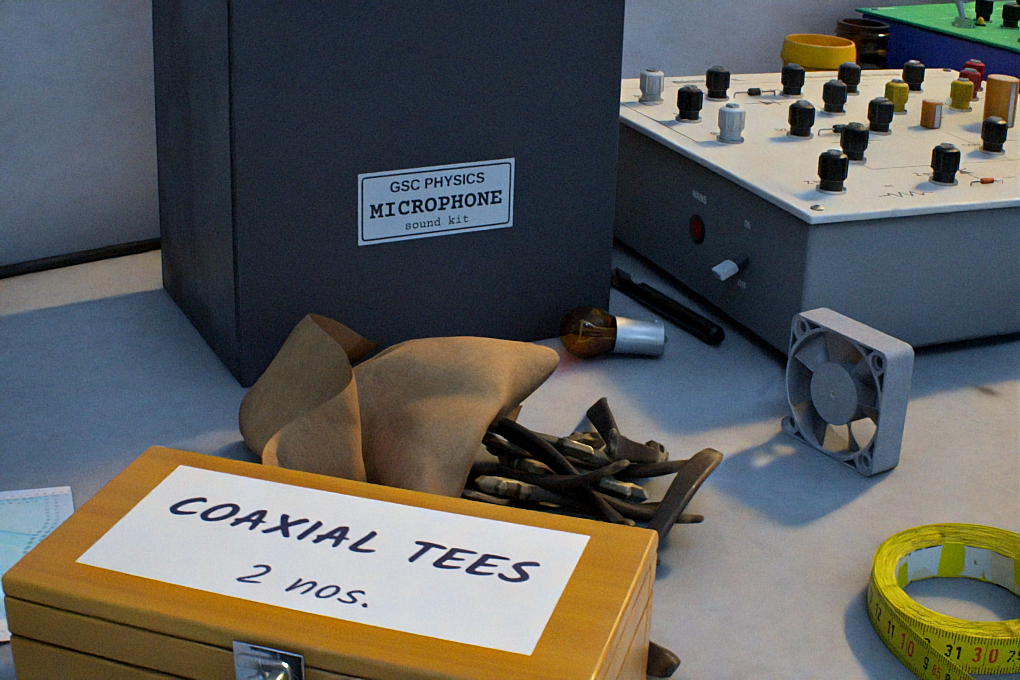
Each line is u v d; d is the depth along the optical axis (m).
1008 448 0.568
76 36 0.720
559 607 0.352
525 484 0.488
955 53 0.928
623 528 0.389
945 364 0.648
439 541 0.377
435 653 0.332
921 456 0.560
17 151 0.722
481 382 0.480
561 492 0.520
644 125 0.730
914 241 0.625
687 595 0.464
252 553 0.368
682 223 0.707
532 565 0.368
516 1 0.596
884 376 0.526
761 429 0.580
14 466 0.530
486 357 0.487
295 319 0.602
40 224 0.742
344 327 0.506
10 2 0.694
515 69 0.607
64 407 0.579
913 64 0.830
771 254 0.634
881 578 0.449
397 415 0.482
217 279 0.610
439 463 0.462
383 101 0.586
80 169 0.745
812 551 0.491
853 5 1.018
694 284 0.703
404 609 0.347
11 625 0.359
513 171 0.623
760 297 0.647
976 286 0.648
